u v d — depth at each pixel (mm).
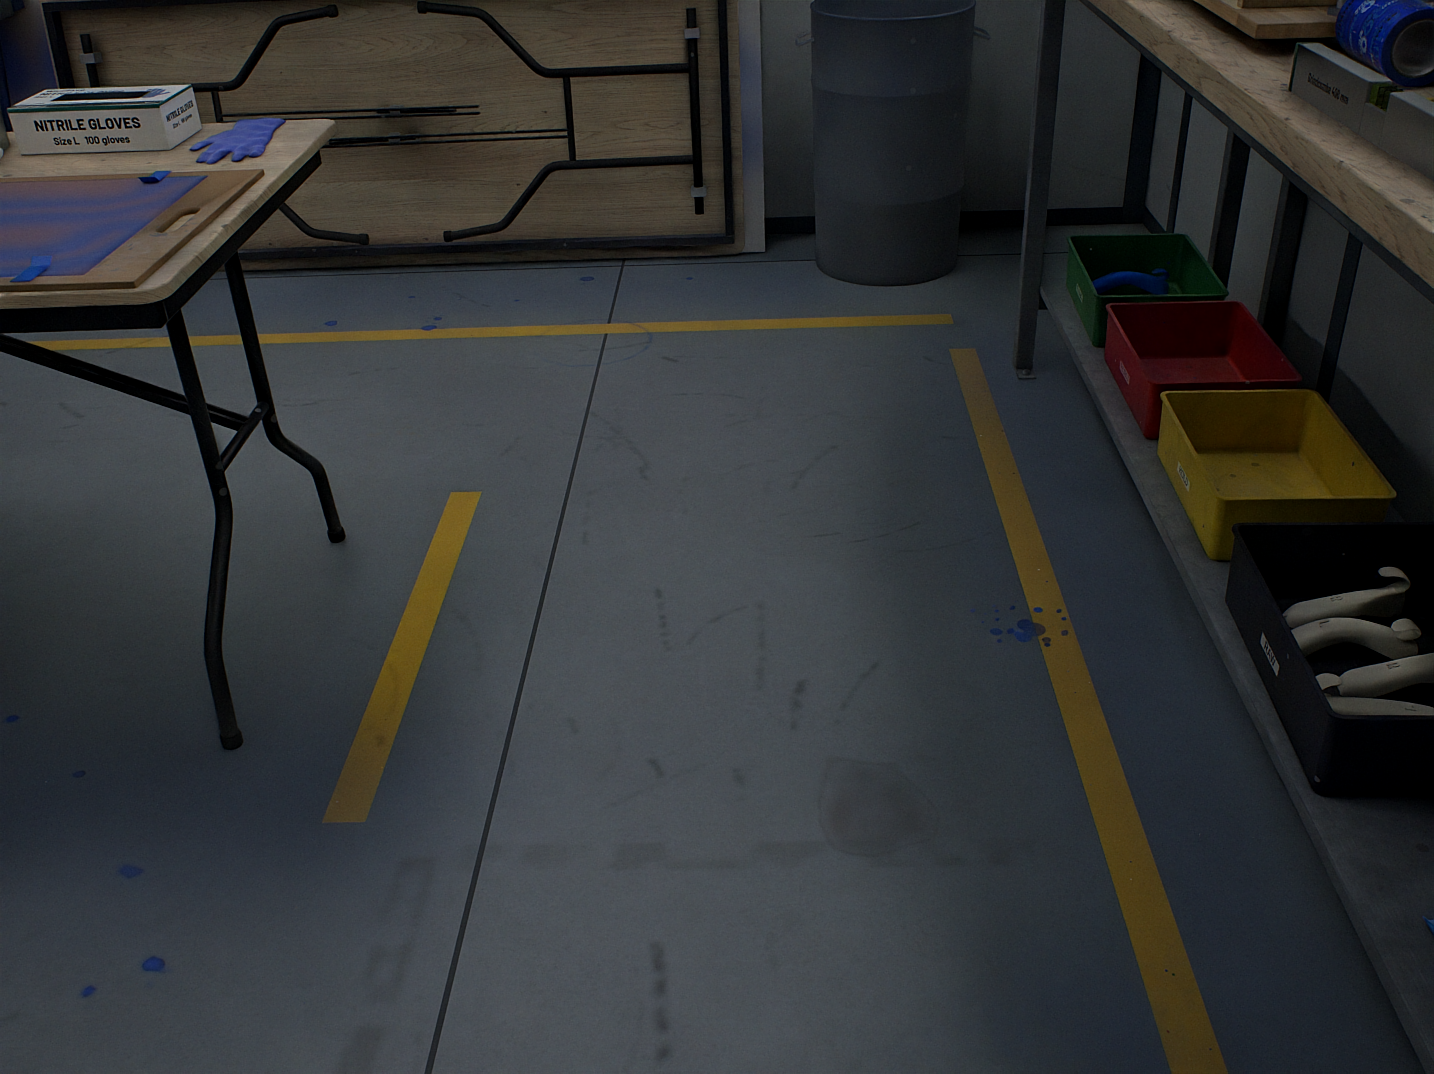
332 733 1972
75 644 2195
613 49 3456
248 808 1839
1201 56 1561
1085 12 3466
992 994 1522
